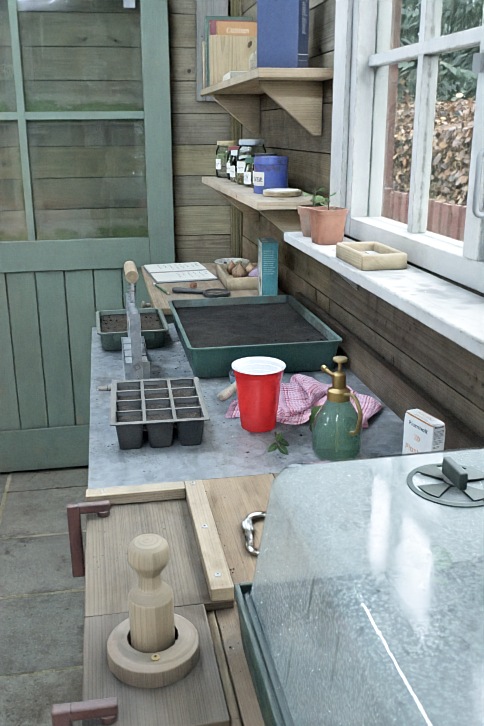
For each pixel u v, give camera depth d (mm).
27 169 2679
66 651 1998
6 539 2548
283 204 1722
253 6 2473
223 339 1684
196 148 2816
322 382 1562
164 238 2843
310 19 1840
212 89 2261
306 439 1277
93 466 1177
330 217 1513
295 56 1715
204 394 1495
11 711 1786
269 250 2090
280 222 1847
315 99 1769
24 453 3009
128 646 714
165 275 2460
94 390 1520
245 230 2848
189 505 1003
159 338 1793
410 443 1126
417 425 1103
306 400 1409
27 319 2853
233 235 2939
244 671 730
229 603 824
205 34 2449
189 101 2758
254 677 679
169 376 1604
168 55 2642
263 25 1790
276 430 1315
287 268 2228
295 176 2075
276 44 1763
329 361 1624
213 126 2802
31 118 2629
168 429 1231
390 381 1403
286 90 1750
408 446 1132
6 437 2974
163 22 2605
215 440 1274
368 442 1263
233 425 1338
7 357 2884
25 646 2016
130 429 1221
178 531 965
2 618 2134
